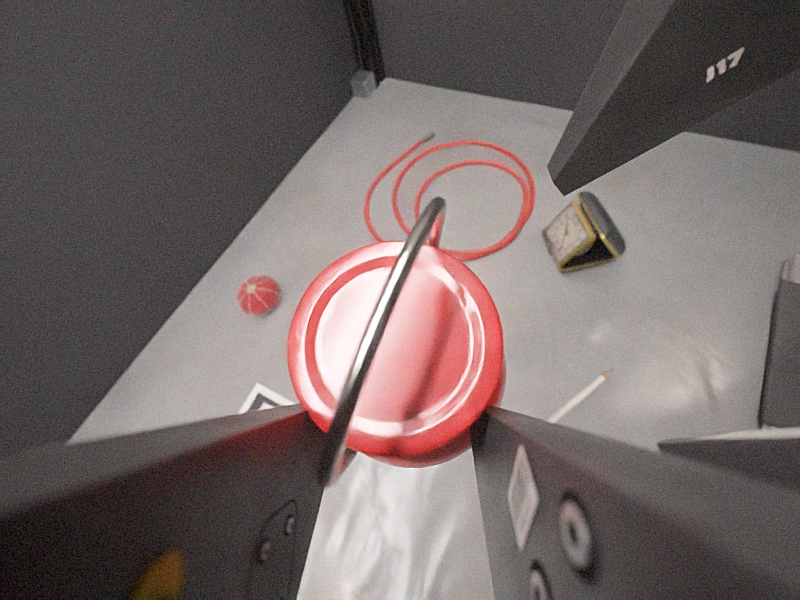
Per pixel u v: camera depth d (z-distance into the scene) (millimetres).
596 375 421
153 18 394
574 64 563
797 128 495
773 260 451
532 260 505
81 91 364
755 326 418
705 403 390
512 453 60
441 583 355
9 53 312
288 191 648
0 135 326
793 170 505
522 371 437
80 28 346
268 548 56
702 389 397
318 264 561
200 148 498
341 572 372
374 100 731
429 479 399
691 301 443
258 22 503
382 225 577
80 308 439
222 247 596
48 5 322
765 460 53
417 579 359
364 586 363
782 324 390
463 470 397
